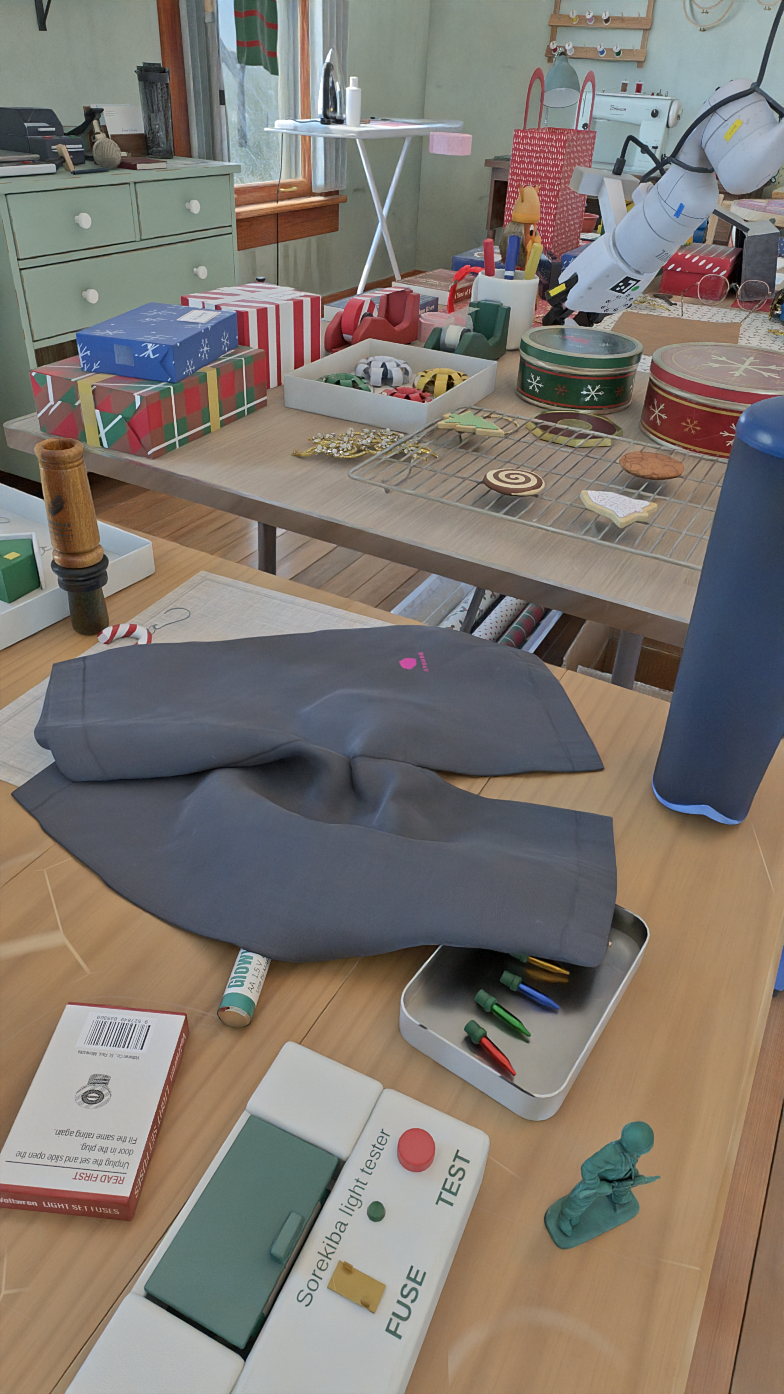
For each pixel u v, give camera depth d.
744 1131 1.091
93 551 0.579
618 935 0.417
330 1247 0.274
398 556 0.721
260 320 0.974
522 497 0.801
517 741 0.531
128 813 0.465
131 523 2.406
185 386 0.839
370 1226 0.280
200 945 0.403
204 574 0.690
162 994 0.381
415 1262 0.272
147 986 0.384
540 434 0.928
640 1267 0.303
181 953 0.399
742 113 0.905
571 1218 0.304
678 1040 0.376
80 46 2.488
